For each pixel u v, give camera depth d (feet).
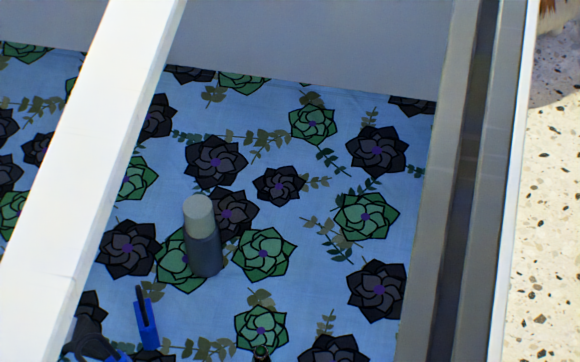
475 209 1.757
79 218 1.701
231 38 4.690
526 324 6.756
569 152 7.508
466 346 1.617
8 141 4.671
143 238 4.371
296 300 4.191
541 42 8.096
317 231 4.369
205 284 4.242
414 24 4.410
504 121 1.859
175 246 4.345
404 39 4.487
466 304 1.658
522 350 6.655
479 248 1.714
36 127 4.712
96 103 1.834
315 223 4.392
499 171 1.799
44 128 4.708
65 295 1.623
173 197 4.482
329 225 4.385
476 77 1.956
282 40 4.637
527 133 7.611
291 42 4.635
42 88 4.838
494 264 1.697
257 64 4.785
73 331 3.423
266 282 4.240
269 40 4.653
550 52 8.038
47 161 1.767
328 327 4.121
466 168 1.841
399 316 4.140
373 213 4.413
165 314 4.170
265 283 4.238
